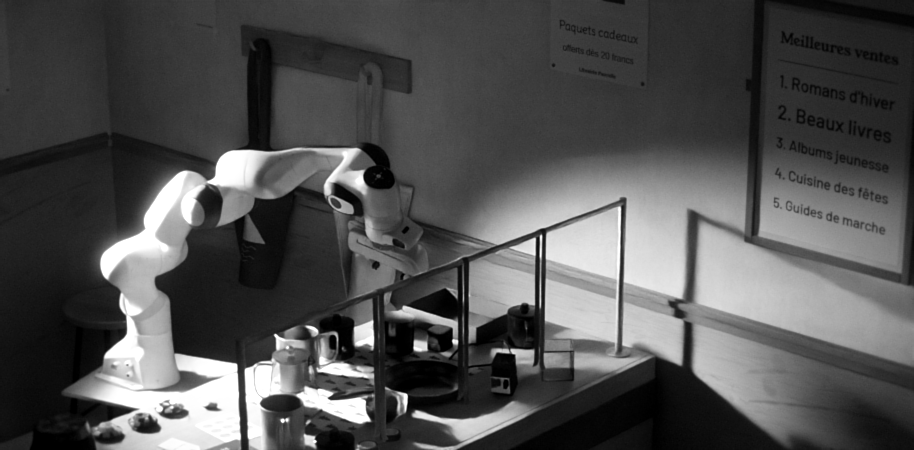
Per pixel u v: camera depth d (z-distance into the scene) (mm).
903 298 4151
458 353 4216
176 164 5807
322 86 5286
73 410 5817
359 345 4713
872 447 4304
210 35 5566
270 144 5499
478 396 4415
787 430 4463
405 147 5119
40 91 5787
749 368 4498
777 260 4365
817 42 4133
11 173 5759
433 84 4988
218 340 5900
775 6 4186
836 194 4197
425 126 5047
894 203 4097
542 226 4847
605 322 4778
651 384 4643
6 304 5869
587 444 4499
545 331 4794
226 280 5797
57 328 6041
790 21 4168
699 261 4524
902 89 4013
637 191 4604
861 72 4074
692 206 4499
